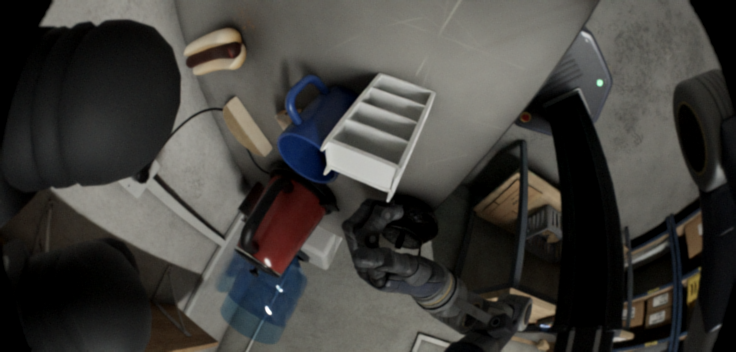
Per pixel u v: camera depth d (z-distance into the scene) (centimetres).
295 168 28.6
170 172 40.1
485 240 147.7
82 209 17.6
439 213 151.2
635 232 101.8
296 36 22.4
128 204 29.8
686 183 44.0
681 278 39.2
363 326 113.2
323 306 114.8
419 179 35.7
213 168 55.4
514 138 113.8
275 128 40.3
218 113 44.1
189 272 58.0
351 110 19.7
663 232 71.0
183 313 51.5
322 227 77.2
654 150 57.6
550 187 101.3
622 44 39.7
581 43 42.4
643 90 45.1
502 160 130.4
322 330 108.9
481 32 15.2
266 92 32.7
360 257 17.0
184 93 34.9
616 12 31.2
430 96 21.9
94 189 20.1
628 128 64.4
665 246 69.3
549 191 103.7
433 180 34.5
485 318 23.7
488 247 145.6
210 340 48.2
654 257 83.1
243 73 30.6
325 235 81.6
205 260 65.8
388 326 115.0
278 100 33.4
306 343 104.1
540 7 10.6
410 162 33.4
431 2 14.7
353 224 21.3
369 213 22.0
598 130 78.6
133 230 32.6
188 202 49.8
